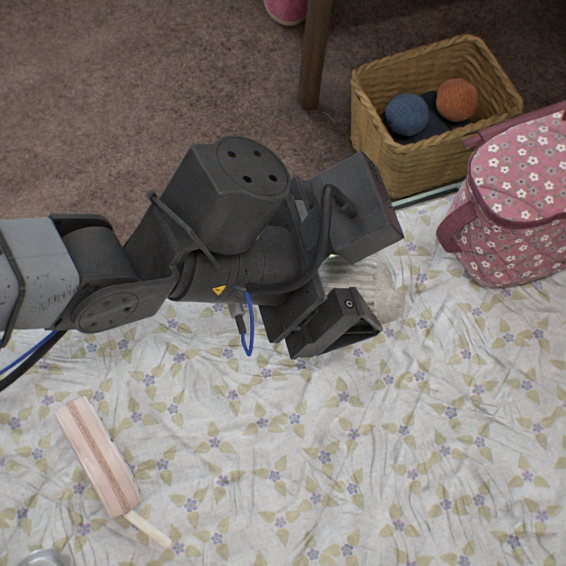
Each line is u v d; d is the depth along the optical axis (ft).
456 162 5.444
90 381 3.012
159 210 2.175
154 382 3.021
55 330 2.292
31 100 5.841
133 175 5.597
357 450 2.924
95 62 5.998
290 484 2.869
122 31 6.127
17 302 1.897
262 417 2.966
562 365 3.074
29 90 5.878
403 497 2.868
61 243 2.010
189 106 5.852
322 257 2.167
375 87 5.503
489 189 2.828
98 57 6.018
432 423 2.973
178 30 6.144
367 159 2.312
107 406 2.973
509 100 5.314
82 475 2.865
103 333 3.097
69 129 5.744
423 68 5.542
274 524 2.808
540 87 5.998
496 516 2.839
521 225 2.798
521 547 2.797
